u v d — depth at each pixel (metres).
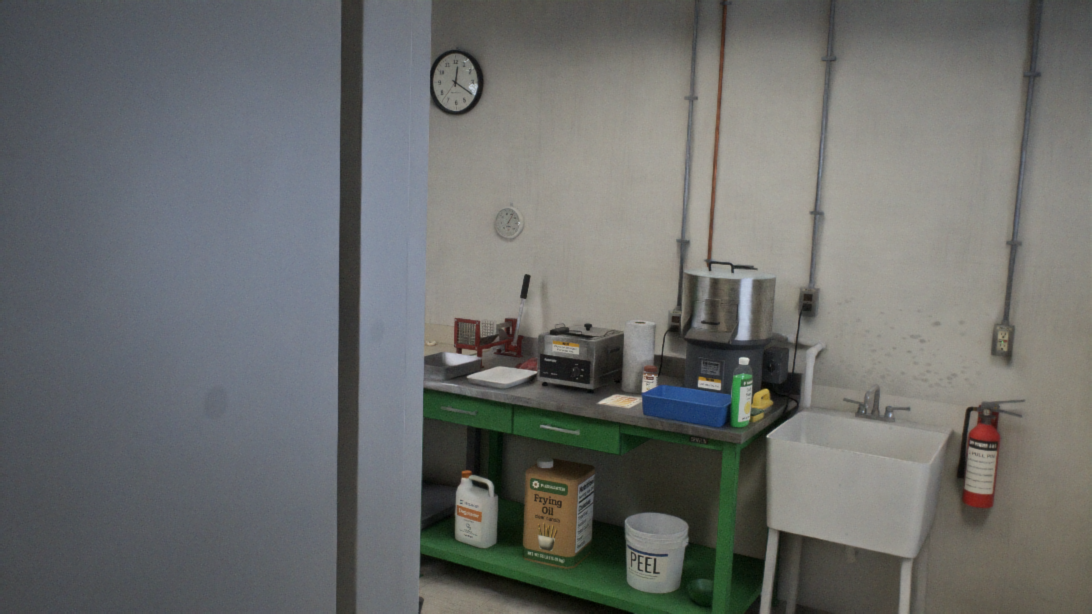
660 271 4.217
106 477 0.215
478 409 3.895
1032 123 3.447
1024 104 3.453
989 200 3.542
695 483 4.240
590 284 4.395
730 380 3.666
